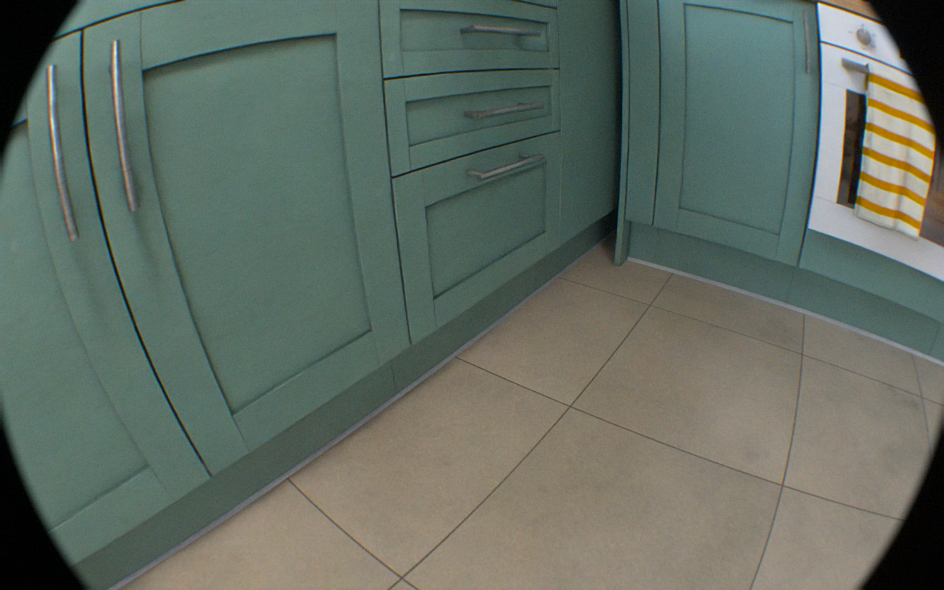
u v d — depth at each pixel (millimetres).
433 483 685
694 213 1116
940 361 696
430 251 752
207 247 443
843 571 376
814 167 845
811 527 480
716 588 447
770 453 648
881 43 517
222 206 446
